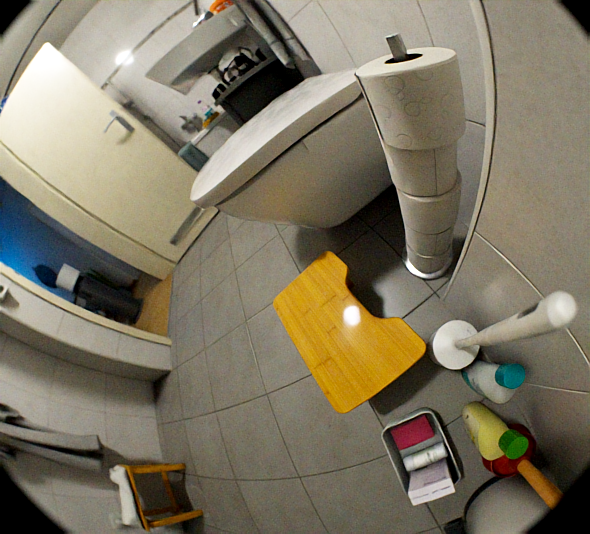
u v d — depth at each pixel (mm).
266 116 401
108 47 569
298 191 383
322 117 282
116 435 448
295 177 355
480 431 132
